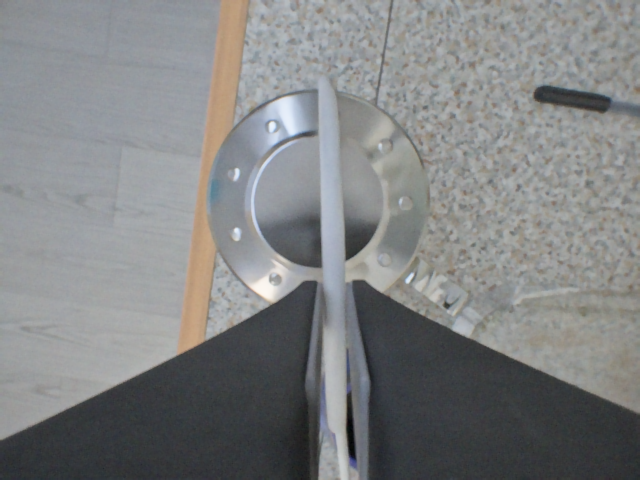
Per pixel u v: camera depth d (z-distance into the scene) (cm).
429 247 34.4
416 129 33.7
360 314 9.0
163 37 121.0
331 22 33.1
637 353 35.0
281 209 19.0
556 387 5.5
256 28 33.2
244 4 32.9
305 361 6.9
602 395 35.3
